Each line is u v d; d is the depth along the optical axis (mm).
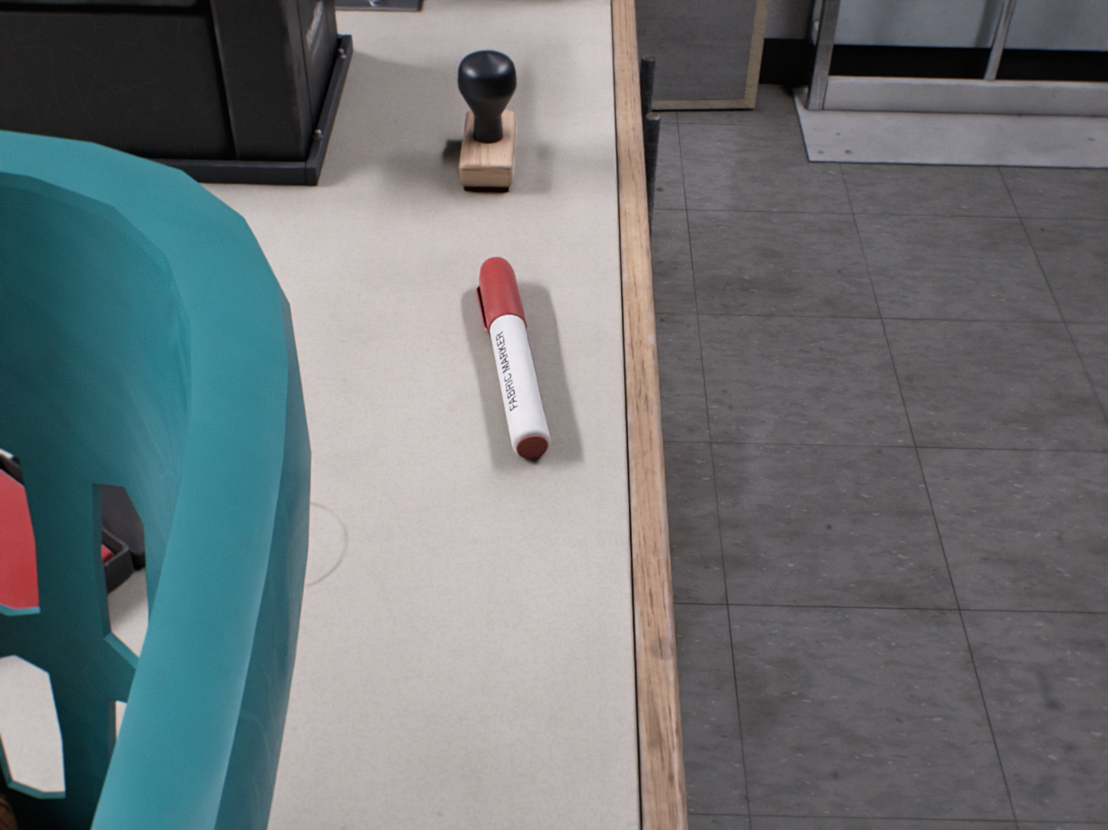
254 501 216
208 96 725
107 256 285
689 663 1645
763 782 1523
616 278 695
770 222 2363
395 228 725
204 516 212
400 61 866
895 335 2133
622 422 613
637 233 725
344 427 607
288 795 467
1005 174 2497
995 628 1695
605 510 572
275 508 216
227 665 192
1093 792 1521
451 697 499
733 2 2487
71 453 322
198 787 177
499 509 571
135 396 296
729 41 2541
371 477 584
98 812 174
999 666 1651
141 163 291
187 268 262
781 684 1624
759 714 1591
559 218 735
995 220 2382
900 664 1650
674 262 2268
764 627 1689
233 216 277
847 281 2238
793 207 2400
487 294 657
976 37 2641
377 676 505
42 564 346
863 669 1643
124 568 532
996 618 1707
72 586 348
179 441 272
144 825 172
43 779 470
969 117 2640
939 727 1583
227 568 204
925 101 2633
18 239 295
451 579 541
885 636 1682
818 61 2574
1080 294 2224
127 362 294
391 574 543
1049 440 1957
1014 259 2294
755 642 1671
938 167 2511
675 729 490
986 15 2610
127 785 177
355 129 801
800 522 1825
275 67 712
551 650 516
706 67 2575
